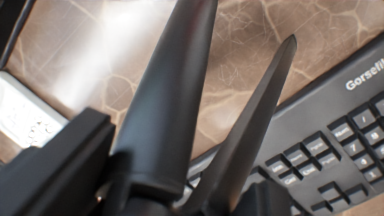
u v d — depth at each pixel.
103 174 0.056
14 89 0.252
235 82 0.212
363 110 0.176
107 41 0.216
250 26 0.185
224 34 0.193
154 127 0.060
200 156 0.253
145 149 0.056
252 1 0.176
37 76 0.253
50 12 0.212
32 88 0.264
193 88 0.071
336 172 0.218
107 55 0.223
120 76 0.232
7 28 0.219
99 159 0.052
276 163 0.217
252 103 0.097
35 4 0.210
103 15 0.204
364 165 0.199
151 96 0.068
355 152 0.195
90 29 0.213
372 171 0.200
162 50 0.084
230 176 0.063
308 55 0.187
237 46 0.196
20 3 0.202
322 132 0.200
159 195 0.053
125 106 0.249
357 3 0.159
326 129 0.198
